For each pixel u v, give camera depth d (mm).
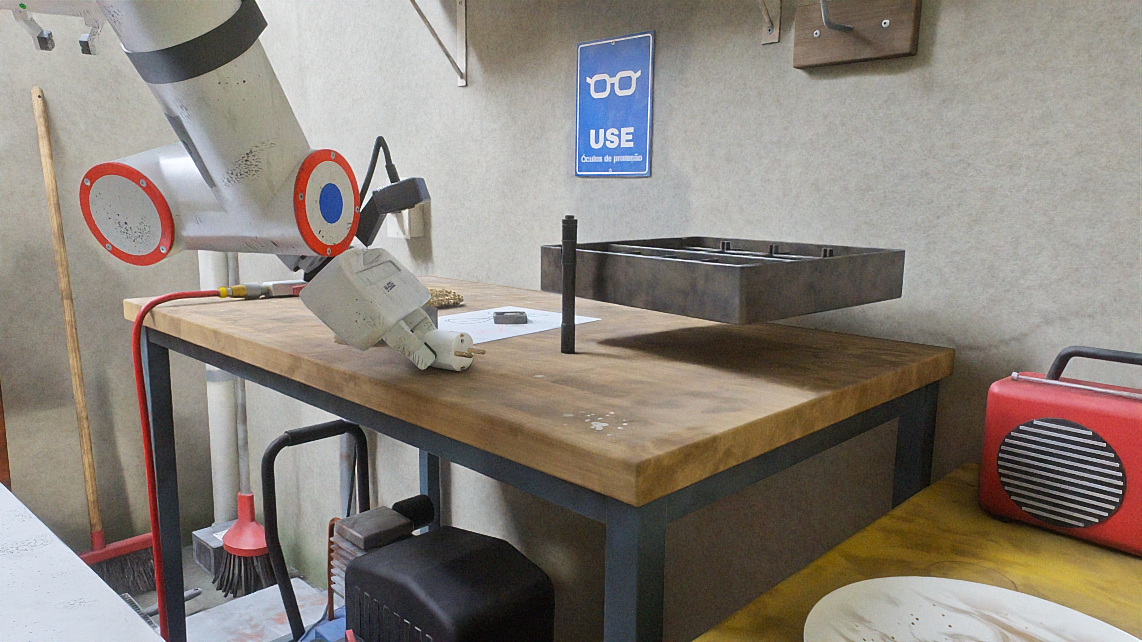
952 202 858
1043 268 805
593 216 1229
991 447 701
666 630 1216
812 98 957
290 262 702
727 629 524
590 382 691
